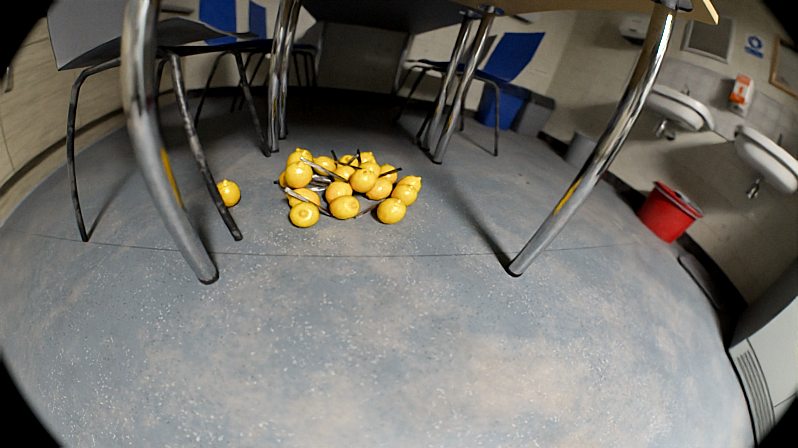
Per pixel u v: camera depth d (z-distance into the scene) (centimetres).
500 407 27.2
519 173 111.4
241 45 65.8
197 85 135.7
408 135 122.4
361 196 66.3
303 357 29.3
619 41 111.2
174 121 93.7
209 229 44.0
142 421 10.7
